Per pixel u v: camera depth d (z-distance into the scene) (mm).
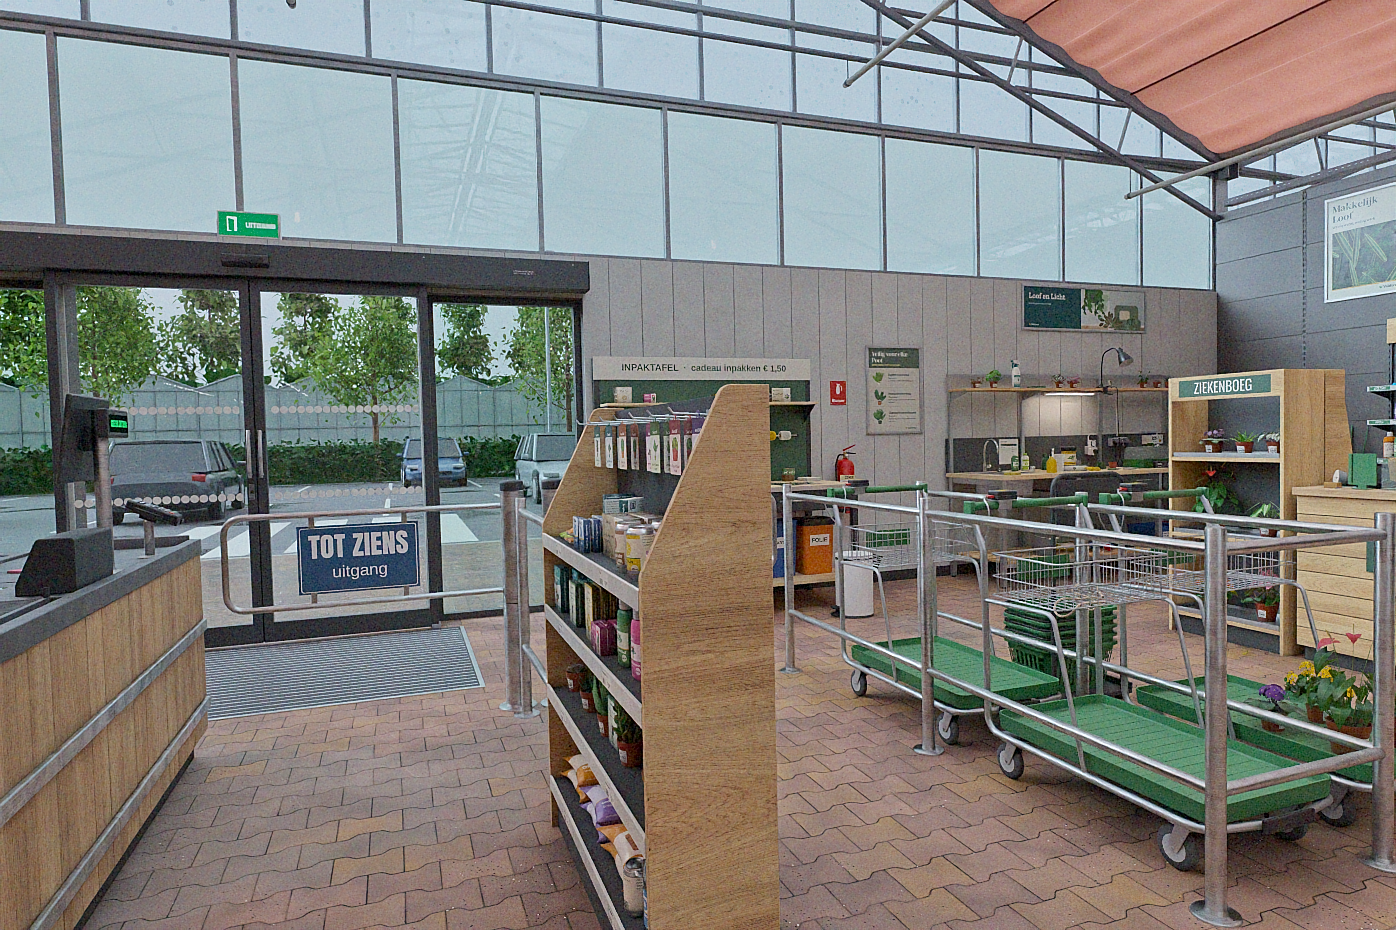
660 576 1589
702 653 1624
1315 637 3055
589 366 6039
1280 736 2773
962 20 7061
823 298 6697
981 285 7239
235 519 3470
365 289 5400
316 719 3785
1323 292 7294
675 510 1596
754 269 6478
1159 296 7973
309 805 2877
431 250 5635
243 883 2371
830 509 6770
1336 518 4175
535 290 5830
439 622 5671
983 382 7274
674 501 1595
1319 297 7327
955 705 3210
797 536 6158
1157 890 2225
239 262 5047
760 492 1658
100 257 4834
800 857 2443
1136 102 7800
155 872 2445
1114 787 2469
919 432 7037
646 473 2396
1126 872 2319
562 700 2519
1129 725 2912
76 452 2499
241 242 5236
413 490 5554
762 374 6464
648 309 6185
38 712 1838
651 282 6187
